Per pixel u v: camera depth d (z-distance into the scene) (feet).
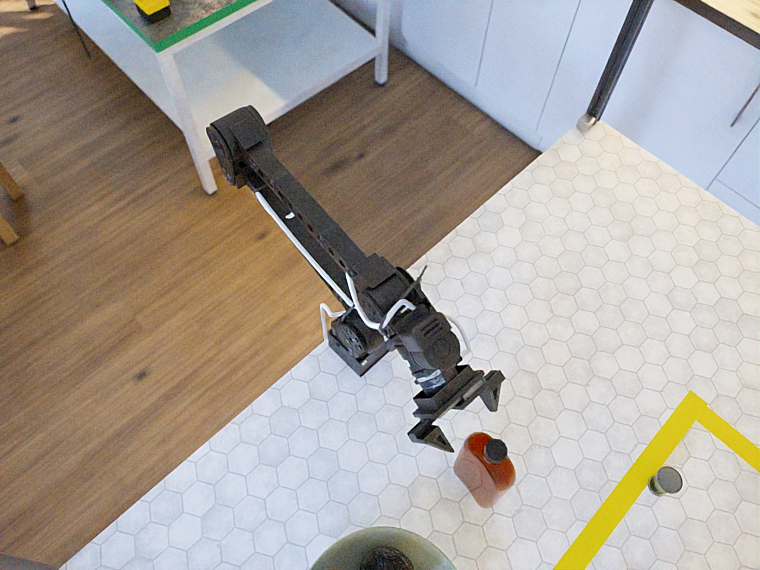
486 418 3.797
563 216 4.536
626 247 4.422
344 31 8.264
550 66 7.045
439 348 2.848
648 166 4.781
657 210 4.585
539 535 3.491
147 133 8.300
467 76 8.149
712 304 4.223
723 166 6.268
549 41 6.846
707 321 4.161
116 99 8.568
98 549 3.394
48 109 8.445
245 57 7.975
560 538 3.487
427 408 3.058
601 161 4.792
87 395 6.580
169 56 6.041
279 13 8.389
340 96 8.733
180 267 7.343
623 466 3.687
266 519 3.489
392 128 8.482
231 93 7.673
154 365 6.757
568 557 3.441
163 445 6.354
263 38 8.151
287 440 3.698
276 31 8.222
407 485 3.596
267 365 6.789
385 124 8.512
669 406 3.871
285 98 7.664
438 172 8.142
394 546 3.308
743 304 4.230
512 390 3.887
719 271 4.350
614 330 4.108
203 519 3.481
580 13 6.350
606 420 3.816
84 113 8.431
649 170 4.763
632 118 6.665
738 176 6.169
